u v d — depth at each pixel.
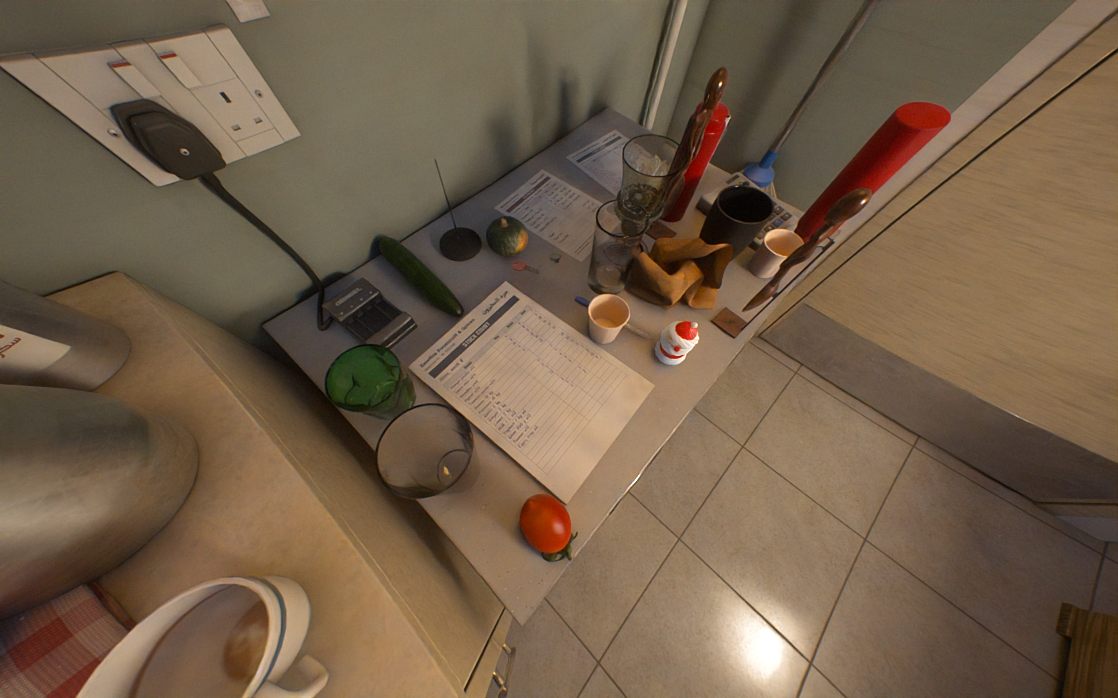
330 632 0.275
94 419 0.269
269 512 0.308
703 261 0.594
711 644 0.998
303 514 0.308
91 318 0.356
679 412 0.506
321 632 0.275
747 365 1.379
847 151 0.887
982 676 1.016
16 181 0.346
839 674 0.991
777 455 1.229
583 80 0.725
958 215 0.848
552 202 0.686
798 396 1.329
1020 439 1.089
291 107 0.421
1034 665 1.035
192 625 0.252
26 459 0.238
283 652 0.233
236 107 0.387
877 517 1.158
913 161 0.835
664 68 0.851
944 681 1.004
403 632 0.275
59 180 0.356
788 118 0.918
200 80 0.363
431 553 0.447
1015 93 0.720
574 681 0.953
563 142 0.766
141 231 0.404
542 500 0.391
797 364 1.388
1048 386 0.969
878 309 1.071
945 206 0.851
